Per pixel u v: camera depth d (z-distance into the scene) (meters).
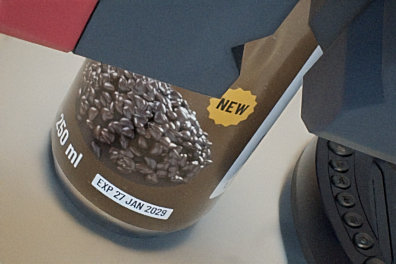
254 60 0.233
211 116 0.243
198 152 0.250
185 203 0.264
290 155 0.347
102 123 0.254
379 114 0.059
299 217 0.299
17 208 0.265
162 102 0.242
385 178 0.328
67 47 0.058
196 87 0.060
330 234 0.284
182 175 0.255
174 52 0.057
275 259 0.302
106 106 0.252
